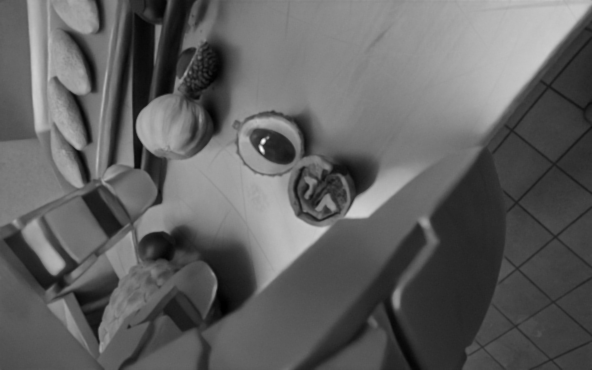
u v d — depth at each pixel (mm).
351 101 153
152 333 109
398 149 144
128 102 303
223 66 204
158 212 307
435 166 51
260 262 223
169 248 281
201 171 244
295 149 169
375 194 156
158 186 283
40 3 414
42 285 87
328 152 168
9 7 410
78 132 382
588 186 727
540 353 876
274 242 210
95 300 1066
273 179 197
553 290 825
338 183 147
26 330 55
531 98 771
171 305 136
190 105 198
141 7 191
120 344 107
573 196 753
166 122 185
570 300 800
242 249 233
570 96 713
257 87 189
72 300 986
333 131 163
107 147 335
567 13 92
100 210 123
